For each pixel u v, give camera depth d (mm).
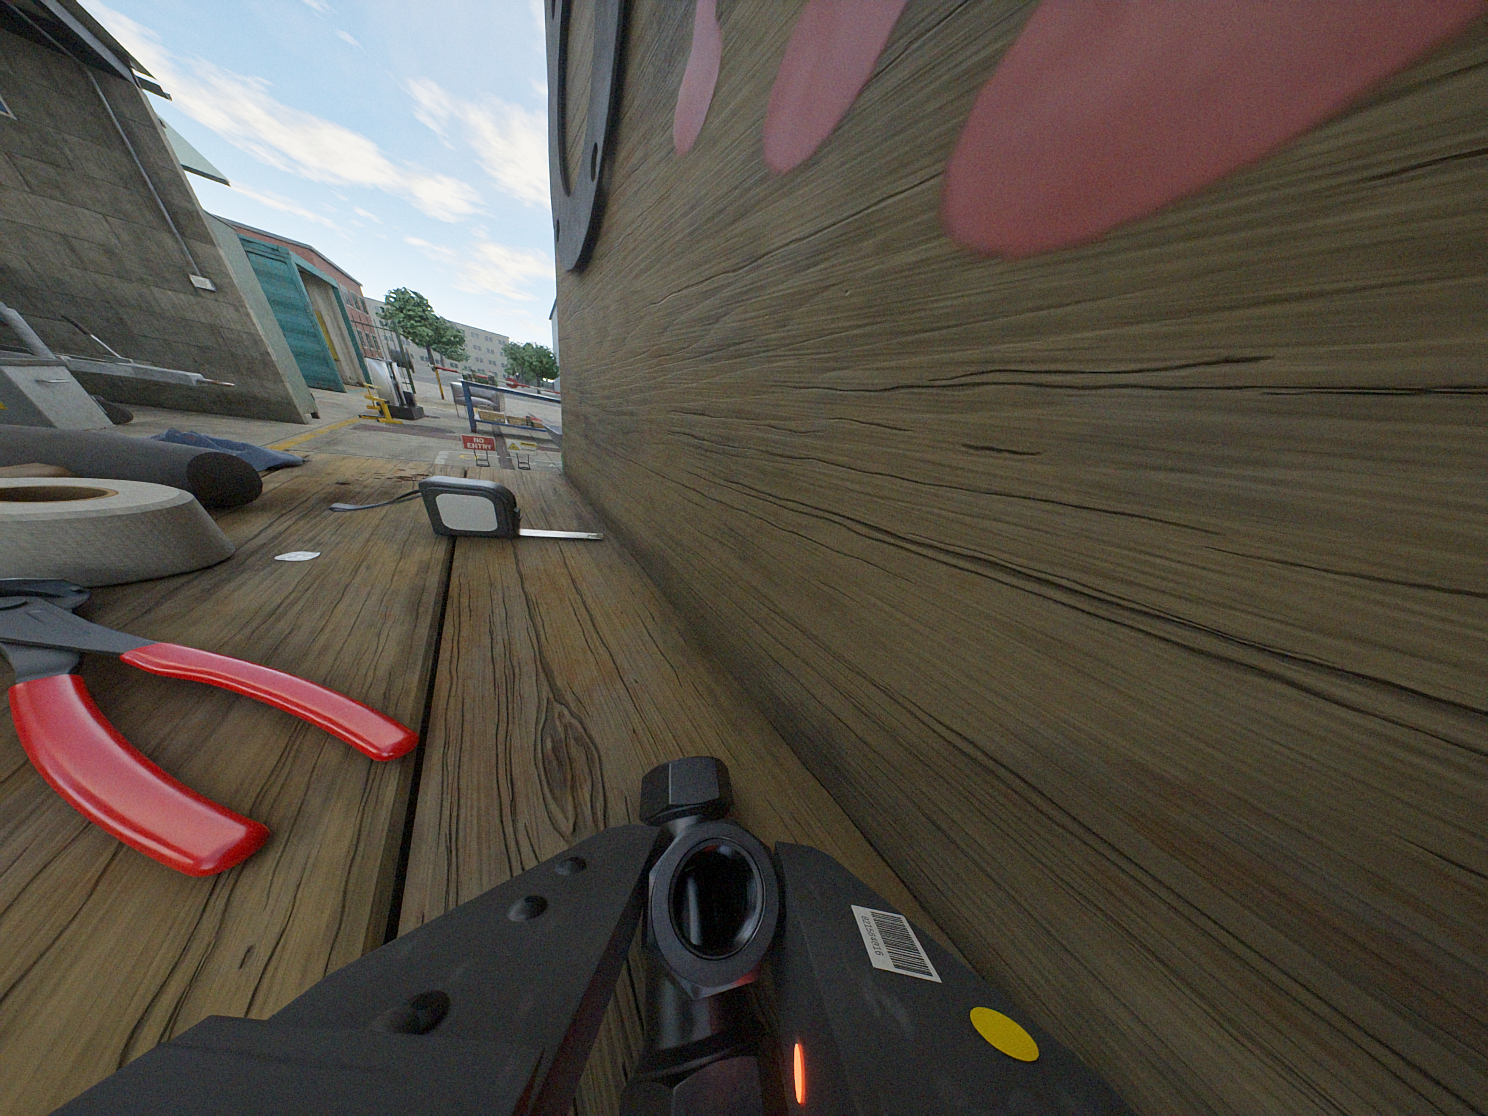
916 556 92
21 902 74
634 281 219
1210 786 56
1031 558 71
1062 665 70
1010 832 82
